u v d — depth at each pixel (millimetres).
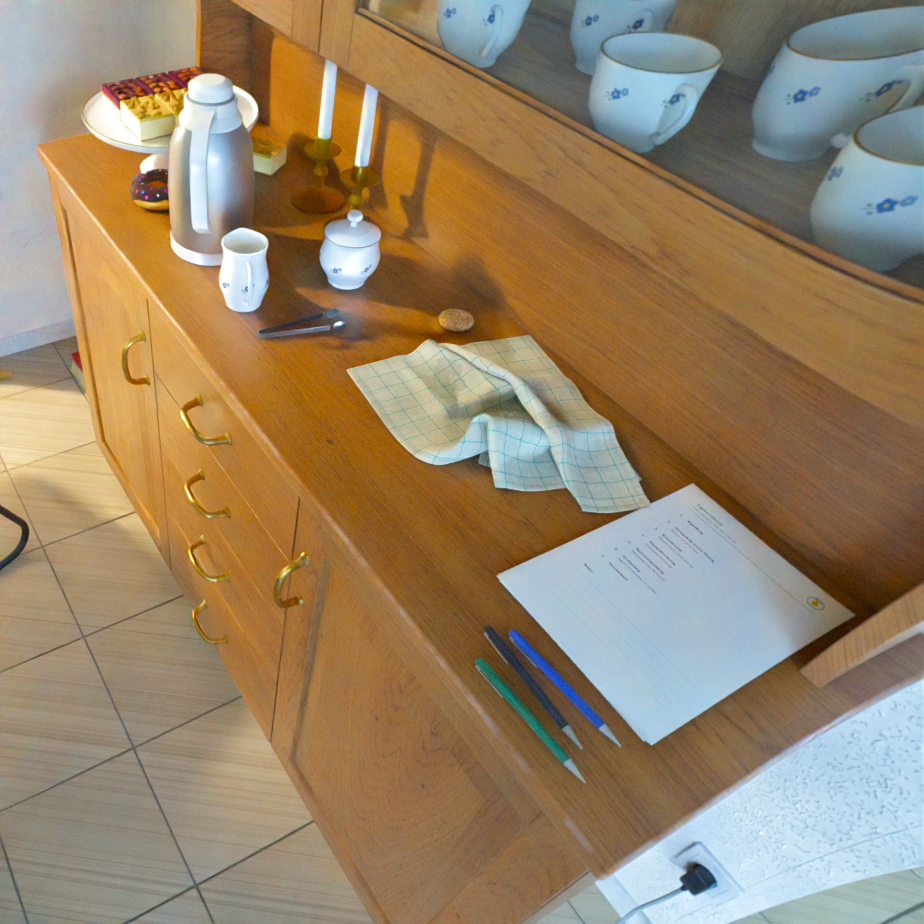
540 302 1053
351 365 1043
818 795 947
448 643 761
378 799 1080
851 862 948
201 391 1139
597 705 718
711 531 851
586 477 902
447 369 1019
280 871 1448
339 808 1261
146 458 1625
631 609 783
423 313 1121
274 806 1527
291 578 1075
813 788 949
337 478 906
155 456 1535
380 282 1172
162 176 1317
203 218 1083
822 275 451
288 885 1432
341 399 998
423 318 1113
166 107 1268
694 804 657
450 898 988
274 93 1463
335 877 1442
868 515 762
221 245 1173
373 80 745
